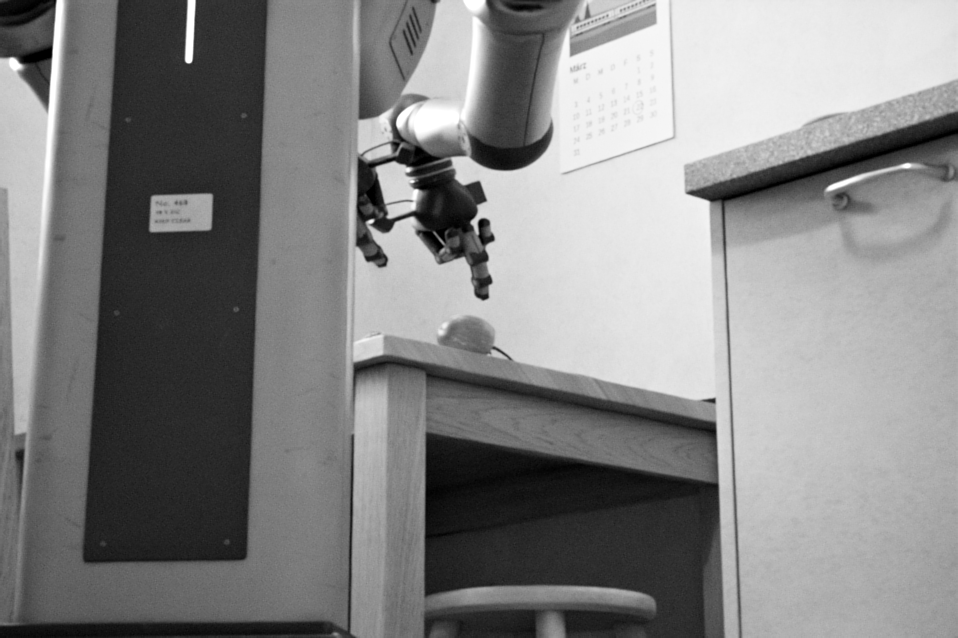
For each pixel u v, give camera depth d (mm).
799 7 3005
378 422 2376
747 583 2088
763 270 2165
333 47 1568
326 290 1505
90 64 1571
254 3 1570
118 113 1553
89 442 1474
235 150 1532
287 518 1441
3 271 2401
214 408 1470
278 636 1404
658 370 3053
